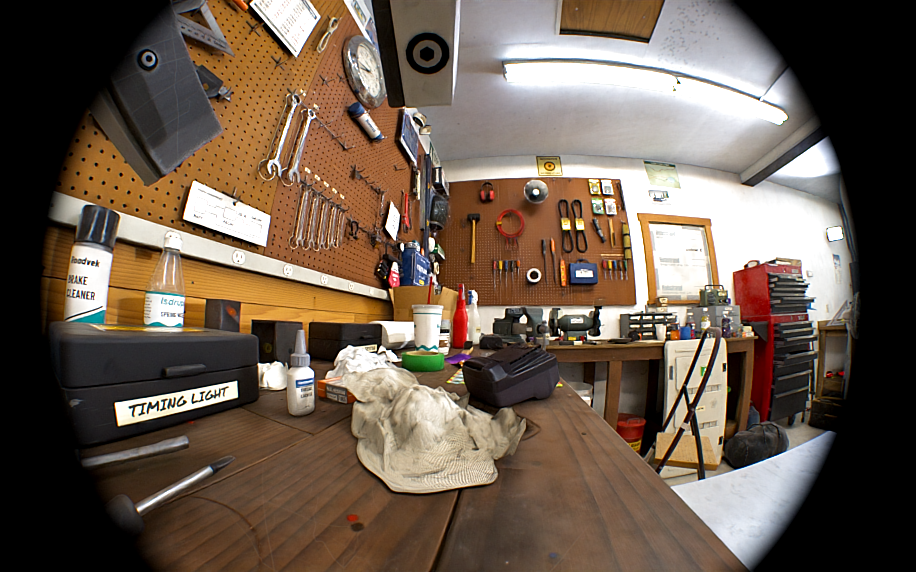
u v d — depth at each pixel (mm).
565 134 1886
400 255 1370
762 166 1327
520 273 2130
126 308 238
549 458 172
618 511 98
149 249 279
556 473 149
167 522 53
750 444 856
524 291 2107
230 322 383
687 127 1406
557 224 2103
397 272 1304
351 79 808
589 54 1068
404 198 1501
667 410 1200
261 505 94
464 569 74
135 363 112
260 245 550
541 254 2108
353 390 255
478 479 146
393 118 1276
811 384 1013
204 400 176
